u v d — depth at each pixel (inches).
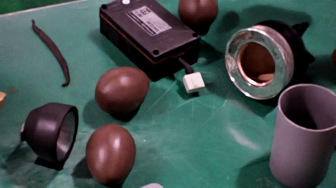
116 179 32.77
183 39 39.43
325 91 33.70
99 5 44.48
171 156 35.57
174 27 40.16
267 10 44.86
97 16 43.64
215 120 37.54
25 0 97.58
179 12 42.26
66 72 39.51
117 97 35.87
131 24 40.22
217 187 34.24
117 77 36.08
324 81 40.17
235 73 38.62
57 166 34.62
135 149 33.73
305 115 34.98
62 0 97.84
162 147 35.99
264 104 38.58
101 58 40.78
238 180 34.61
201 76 40.01
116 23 40.33
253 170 35.11
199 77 38.58
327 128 34.57
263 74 39.83
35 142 32.76
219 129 37.07
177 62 39.75
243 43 37.62
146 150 35.79
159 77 39.55
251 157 35.74
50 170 34.54
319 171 33.69
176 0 45.18
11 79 39.18
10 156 35.07
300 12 44.89
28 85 38.89
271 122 37.60
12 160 34.88
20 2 97.18
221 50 41.75
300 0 45.85
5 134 36.14
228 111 38.07
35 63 40.24
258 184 34.47
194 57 40.48
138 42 39.13
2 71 39.63
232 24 43.62
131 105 36.35
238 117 37.77
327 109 34.12
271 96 37.57
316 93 34.02
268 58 40.24
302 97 34.28
